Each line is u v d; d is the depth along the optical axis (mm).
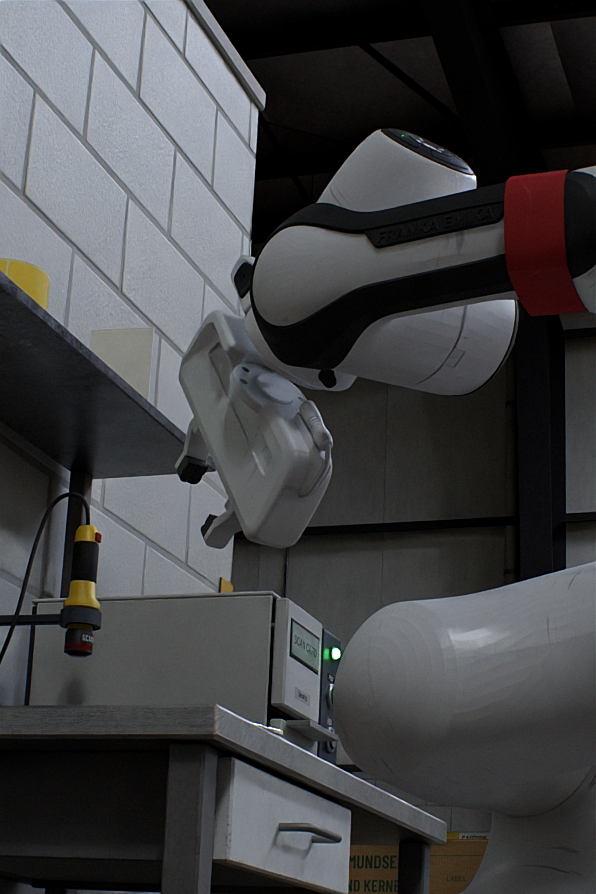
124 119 3332
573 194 927
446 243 973
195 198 3673
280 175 14390
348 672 907
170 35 3584
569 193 928
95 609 2329
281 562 14448
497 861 970
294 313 1034
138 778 1828
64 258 3041
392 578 14099
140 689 2452
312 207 1057
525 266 934
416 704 873
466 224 964
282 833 1933
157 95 3497
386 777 894
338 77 13332
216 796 1797
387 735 881
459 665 876
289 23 12850
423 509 14205
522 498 13245
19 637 2795
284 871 1932
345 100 13587
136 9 3418
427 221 983
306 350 1041
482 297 973
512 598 905
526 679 874
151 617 2483
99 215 3193
